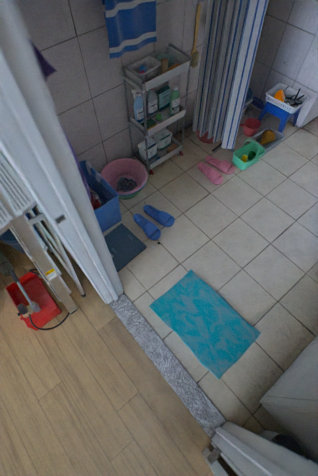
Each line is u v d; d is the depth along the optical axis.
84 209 0.911
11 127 0.567
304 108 2.347
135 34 1.411
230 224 1.998
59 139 0.662
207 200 2.107
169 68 1.661
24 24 1.195
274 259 1.857
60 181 0.741
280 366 1.537
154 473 1.319
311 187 2.152
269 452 0.814
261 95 2.594
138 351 1.587
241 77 1.646
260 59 2.399
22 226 0.908
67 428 1.412
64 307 1.719
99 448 1.370
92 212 0.965
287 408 1.091
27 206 0.890
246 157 2.218
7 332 1.650
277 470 0.683
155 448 1.366
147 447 1.369
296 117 2.402
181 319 1.665
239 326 1.639
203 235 1.956
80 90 1.578
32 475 1.323
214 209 2.065
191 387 1.494
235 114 1.873
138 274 1.819
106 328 1.653
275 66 2.332
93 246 1.092
